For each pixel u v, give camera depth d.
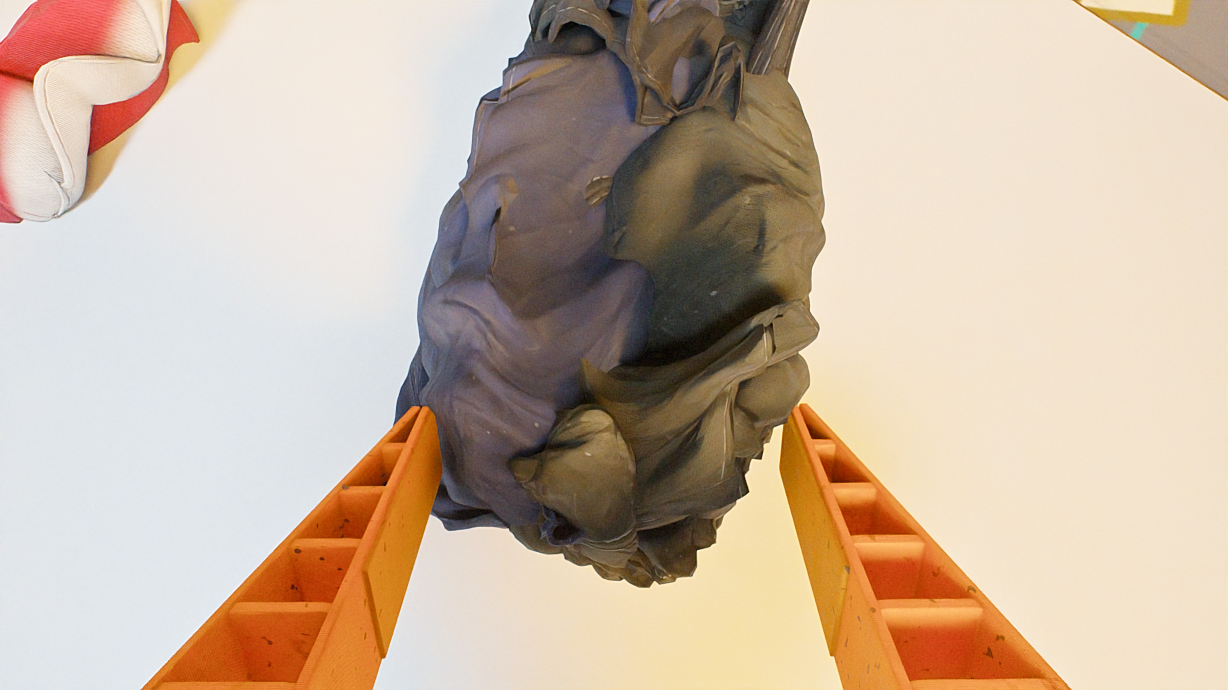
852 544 0.140
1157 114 0.290
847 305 0.270
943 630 0.128
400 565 0.157
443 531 0.249
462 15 0.282
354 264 0.263
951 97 0.287
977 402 0.267
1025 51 0.292
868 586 0.130
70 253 0.259
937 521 0.259
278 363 0.256
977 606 0.126
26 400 0.250
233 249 0.262
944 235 0.277
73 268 0.258
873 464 0.261
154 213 0.263
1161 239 0.281
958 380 0.268
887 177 0.280
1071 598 0.256
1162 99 0.292
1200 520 0.263
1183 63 0.292
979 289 0.274
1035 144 0.285
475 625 0.245
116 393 0.252
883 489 0.154
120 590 0.241
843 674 0.140
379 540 0.145
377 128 0.273
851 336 0.268
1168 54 0.293
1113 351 0.273
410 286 0.263
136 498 0.246
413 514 0.167
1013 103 0.288
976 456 0.263
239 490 0.248
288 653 0.132
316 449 0.252
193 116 0.270
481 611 0.246
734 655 0.247
